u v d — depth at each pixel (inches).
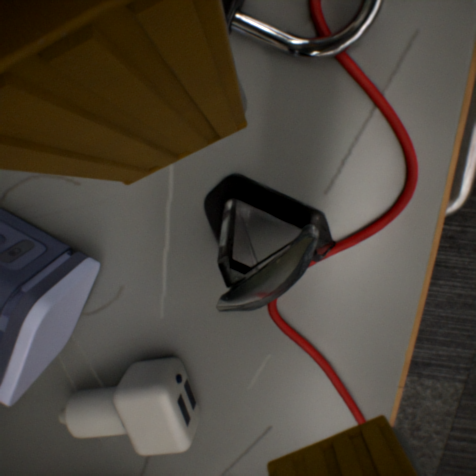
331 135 6.23
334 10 5.73
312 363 7.43
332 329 7.17
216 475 8.57
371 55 5.83
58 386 8.50
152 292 7.49
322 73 6.00
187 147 2.84
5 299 5.63
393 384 7.31
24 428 9.04
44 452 9.17
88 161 2.03
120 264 7.42
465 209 39.08
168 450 7.22
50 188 7.19
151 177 6.86
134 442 7.29
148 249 7.25
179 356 7.81
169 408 6.97
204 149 6.59
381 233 6.55
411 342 7.07
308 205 6.56
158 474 8.82
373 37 5.75
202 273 7.23
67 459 9.12
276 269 5.11
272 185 6.59
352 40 5.47
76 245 7.44
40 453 9.20
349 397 7.39
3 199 7.40
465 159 8.61
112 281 7.55
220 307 5.91
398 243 6.56
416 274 6.66
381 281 6.78
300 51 5.60
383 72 5.87
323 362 7.24
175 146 2.78
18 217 7.46
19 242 6.61
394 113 5.89
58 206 7.27
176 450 7.20
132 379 7.31
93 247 7.40
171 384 7.11
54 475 9.35
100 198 7.10
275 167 6.50
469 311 41.96
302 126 6.26
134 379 7.29
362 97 6.01
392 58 5.79
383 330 7.03
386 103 5.86
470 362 43.60
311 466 3.07
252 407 7.91
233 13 5.53
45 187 7.20
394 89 5.91
